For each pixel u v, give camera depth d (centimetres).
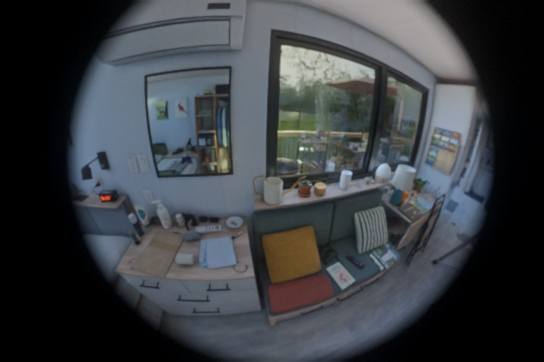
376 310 74.6
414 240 138.3
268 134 83.5
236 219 90.5
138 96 54.4
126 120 55.7
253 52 64.7
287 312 62.3
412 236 102.2
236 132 76.9
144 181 69.4
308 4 58.2
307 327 70.8
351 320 71.5
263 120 78.6
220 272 54.5
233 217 90.9
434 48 61.5
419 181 129.2
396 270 108.0
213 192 84.5
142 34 33.6
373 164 115.5
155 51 44.8
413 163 139.8
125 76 47.9
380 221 105.8
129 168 63.9
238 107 72.9
